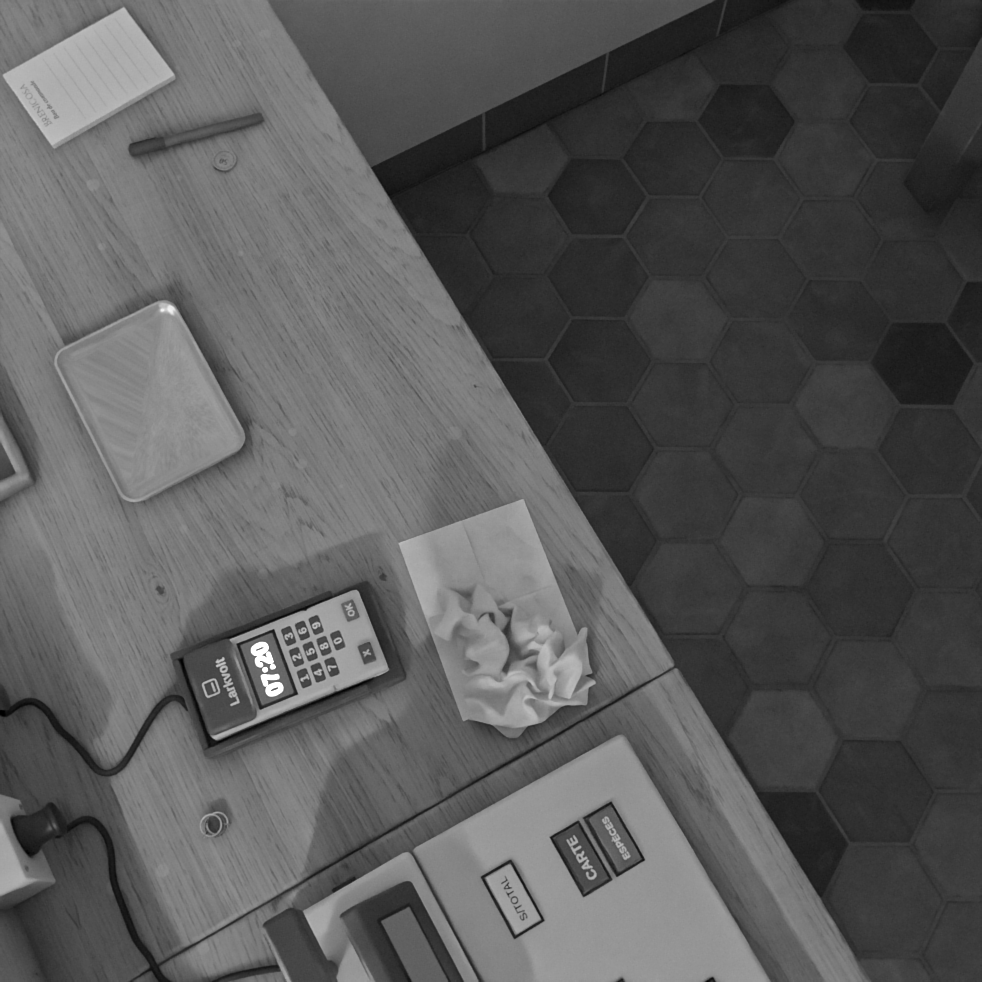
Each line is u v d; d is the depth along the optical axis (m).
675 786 1.225
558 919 1.125
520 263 2.419
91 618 1.272
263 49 1.474
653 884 1.154
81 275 1.386
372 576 1.286
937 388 2.347
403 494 1.313
